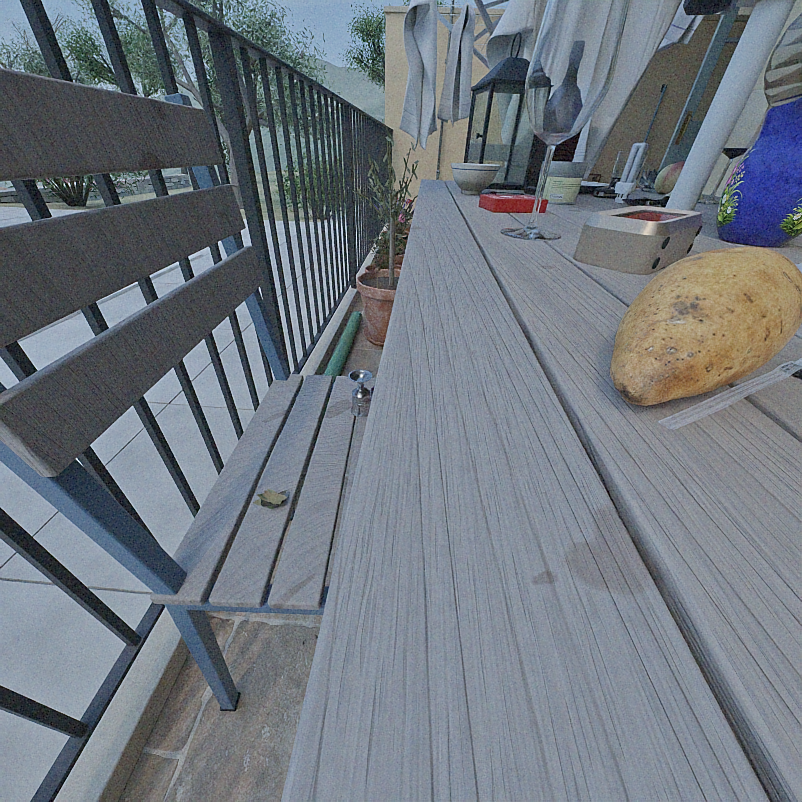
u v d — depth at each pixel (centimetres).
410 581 7.4
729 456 10.9
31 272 22.1
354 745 5.4
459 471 10.0
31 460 21.6
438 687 6.0
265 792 53.3
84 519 26.1
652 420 12.3
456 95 209.5
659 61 340.7
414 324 18.4
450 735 5.5
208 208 42.1
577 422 12.5
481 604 7.1
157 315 32.4
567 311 20.7
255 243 89.3
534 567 7.8
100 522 26.6
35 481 23.5
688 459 10.7
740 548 8.3
